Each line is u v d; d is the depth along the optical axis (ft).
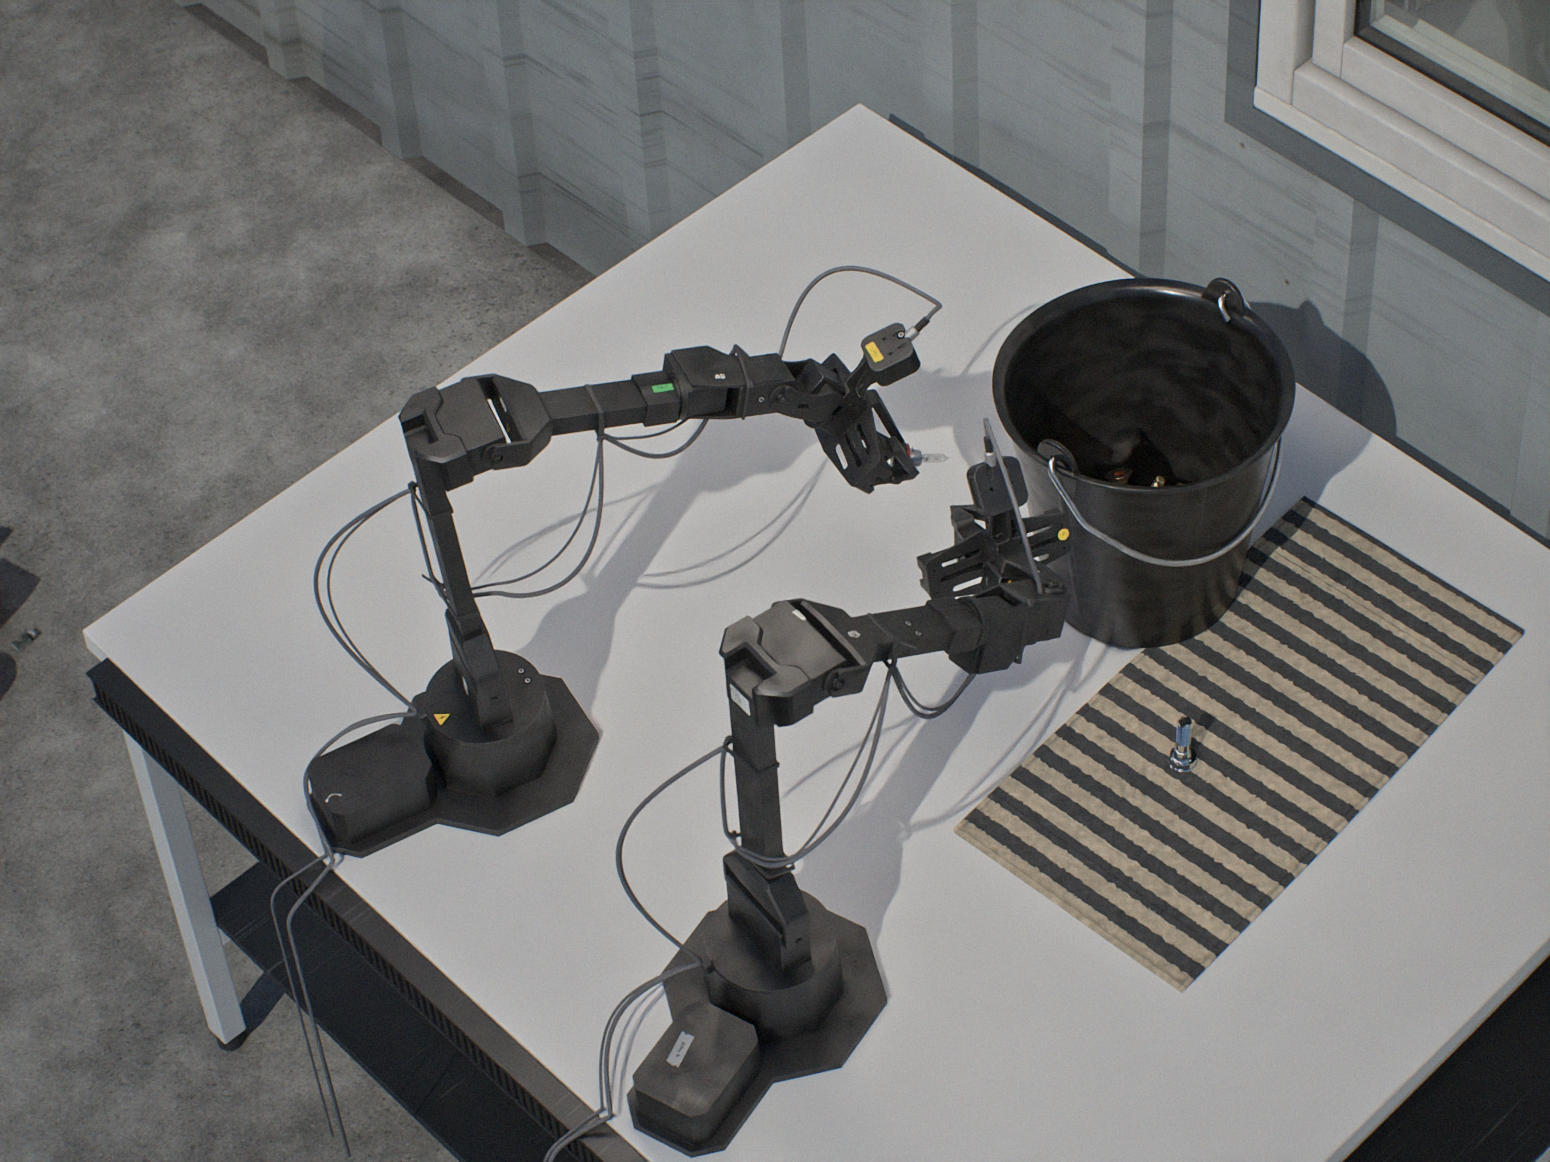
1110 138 12.377
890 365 10.382
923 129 13.434
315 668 11.287
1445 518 11.503
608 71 15.060
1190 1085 9.944
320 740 11.064
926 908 10.462
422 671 11.254
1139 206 12.469
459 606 10.388
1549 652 11.052
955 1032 10.129
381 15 16.231
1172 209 12.477
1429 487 11.610
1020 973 10.269
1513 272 11.051
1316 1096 9.887
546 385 12.185
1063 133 12.738
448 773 10.800
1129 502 10.516
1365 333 11.979
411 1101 12.009
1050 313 11.057
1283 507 11.577
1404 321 11.788
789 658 9.235
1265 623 11.191
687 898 10.537
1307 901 10.396
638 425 12.016
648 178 15.145
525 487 11.830
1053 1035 10.101
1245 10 11.383
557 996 10.297
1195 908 10.386
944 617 9.643
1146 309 11.137
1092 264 12.492
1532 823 10.555
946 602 9.720
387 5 16.198
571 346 12.322
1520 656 11.047
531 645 11.310
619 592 11.458
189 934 12.592
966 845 10.627
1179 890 10.438
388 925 10.530
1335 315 11.925
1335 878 10.452
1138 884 10.464
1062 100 12.628
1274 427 10.603
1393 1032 10.030
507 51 15.515
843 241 12.648
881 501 11.693
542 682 10.827
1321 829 10.573
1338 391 12.157
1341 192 11.530
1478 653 11.048
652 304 12.457
